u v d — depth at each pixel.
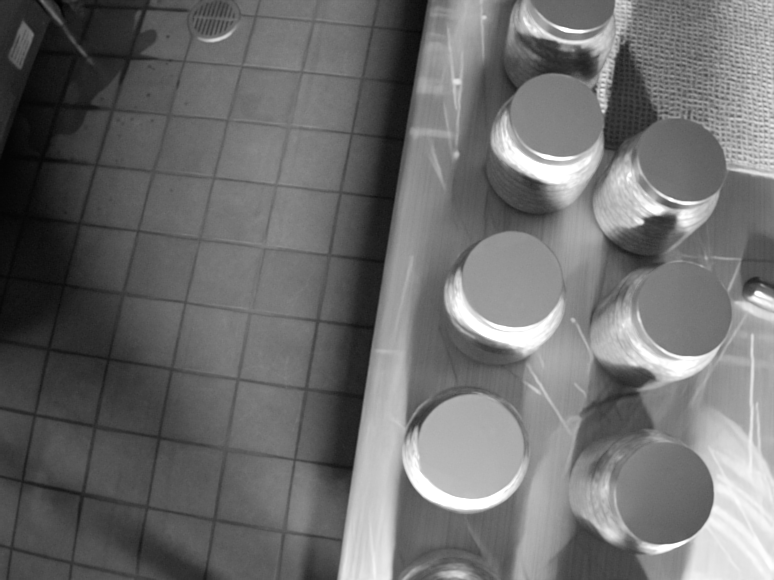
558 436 0.666
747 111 0.747
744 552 0.644
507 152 0.630
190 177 1.671
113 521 1.486
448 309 0.610
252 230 1.644
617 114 0.740
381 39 1.768
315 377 1.571
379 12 1.787
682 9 0.775
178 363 1.570
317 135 1.703
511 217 0.714
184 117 1.707
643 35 0.764
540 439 0.665
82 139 1.689
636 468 0.540
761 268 0.709
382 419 0.665
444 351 0.681
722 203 0.724
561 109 0.606
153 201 1.655
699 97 0.748
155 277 1.613
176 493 1.505
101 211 1.646
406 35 1.772
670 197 0.592
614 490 0.537
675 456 0.543
